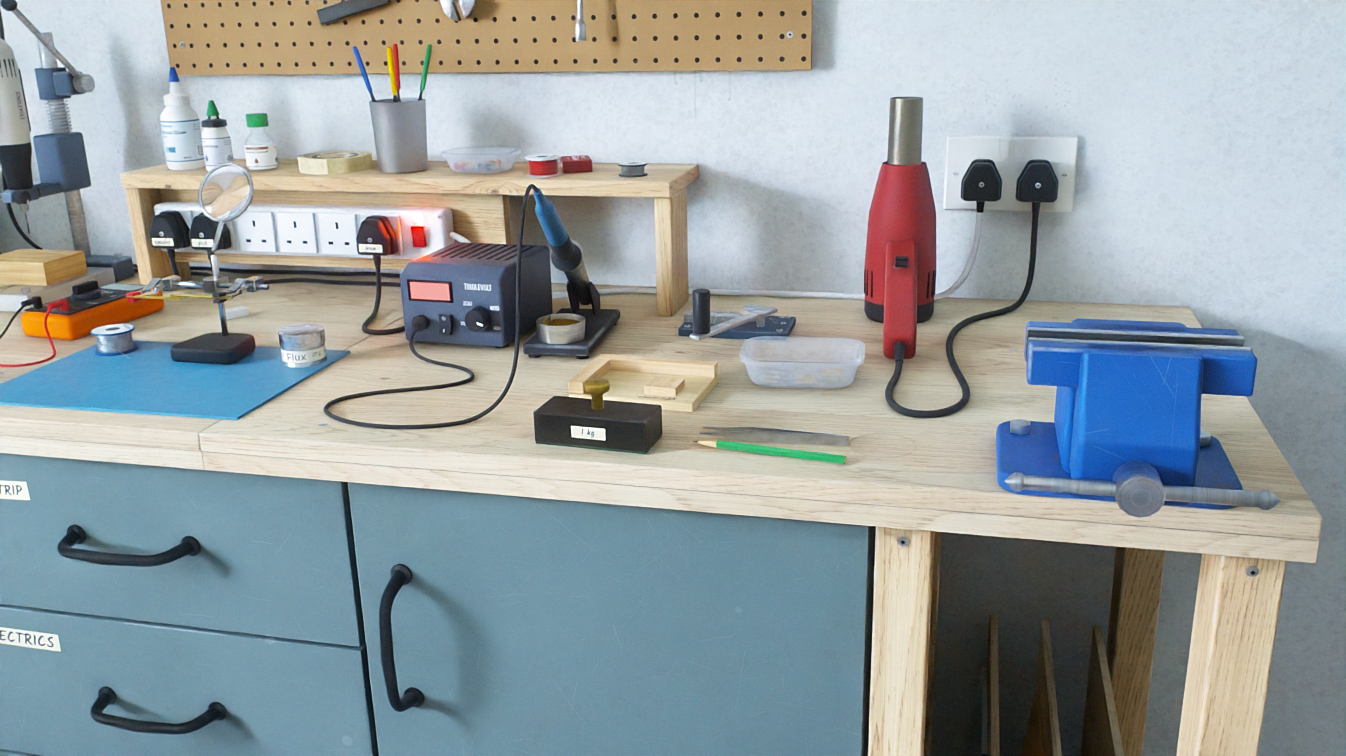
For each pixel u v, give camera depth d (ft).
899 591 3.143
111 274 5.293
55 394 3.778
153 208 5.059
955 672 5.233
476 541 3.428
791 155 4.721
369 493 3.470
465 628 3.531
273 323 4.590
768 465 3.094
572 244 4.119
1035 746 4.556
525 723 3.583
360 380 3.873
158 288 4.068
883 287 4.329
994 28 4.392
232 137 5.319
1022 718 5.220
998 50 4.412
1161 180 4.408
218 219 4.129
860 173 4.675
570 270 4.114
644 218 4.953
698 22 4.583
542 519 3.350
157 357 4.148
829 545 3.153
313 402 3.671
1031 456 2.988
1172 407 2.544
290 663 3.741
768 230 4.837
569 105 4.886
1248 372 2.539
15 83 4.872
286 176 4.751
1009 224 4.593
